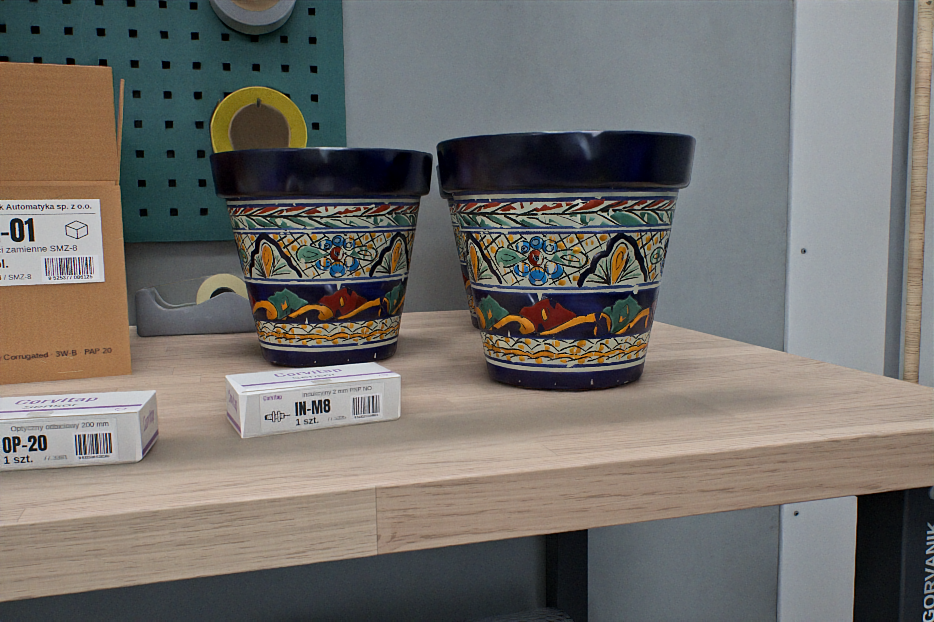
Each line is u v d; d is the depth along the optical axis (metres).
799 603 1.520
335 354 0.812
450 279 1.294
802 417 0.599
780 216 1.440
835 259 1.465
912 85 1.471
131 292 1.172
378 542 0.469
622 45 1.331
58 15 1.090
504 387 0.716
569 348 0.681
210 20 1.140
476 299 0.728
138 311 1.043
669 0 1.344
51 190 0.760
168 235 1.154
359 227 0.786
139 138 1.131
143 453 0.518
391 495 0.468
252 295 0.828
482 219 0.684
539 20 1.290
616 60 1.331
